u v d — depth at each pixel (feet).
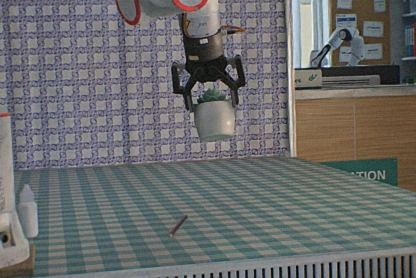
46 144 7.655
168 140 7.884
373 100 9.045
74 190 6.133
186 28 4.601
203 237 4.171
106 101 7.717
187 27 4.660
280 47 8.051
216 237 4.160
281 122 8.115
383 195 5.372
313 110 8.907
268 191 5.735
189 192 5.819
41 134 7.648
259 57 8.015
